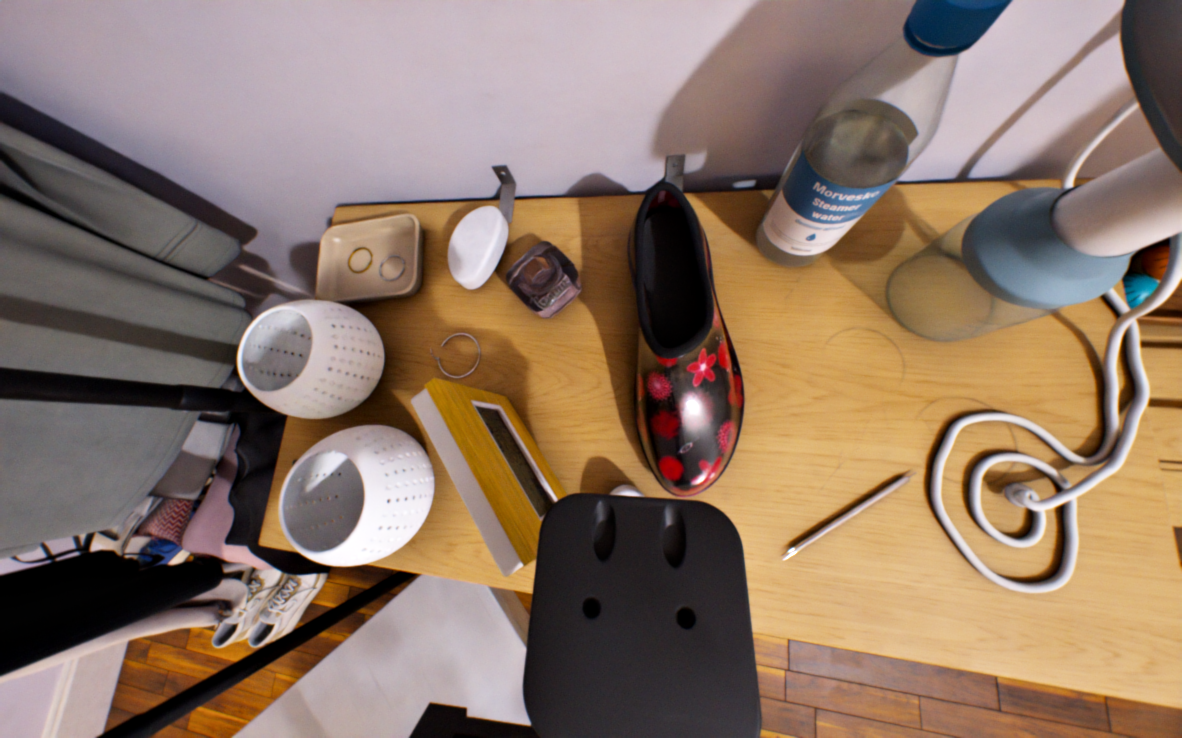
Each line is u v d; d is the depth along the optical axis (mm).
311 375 325
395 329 426
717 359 301
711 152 364
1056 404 299
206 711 1199
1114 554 275
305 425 422
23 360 389
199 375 522
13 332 372
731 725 69
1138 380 289
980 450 302
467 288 411
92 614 536
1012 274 234
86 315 405
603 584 82
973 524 293
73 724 1183
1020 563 283
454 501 373
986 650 277
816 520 313
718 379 303
